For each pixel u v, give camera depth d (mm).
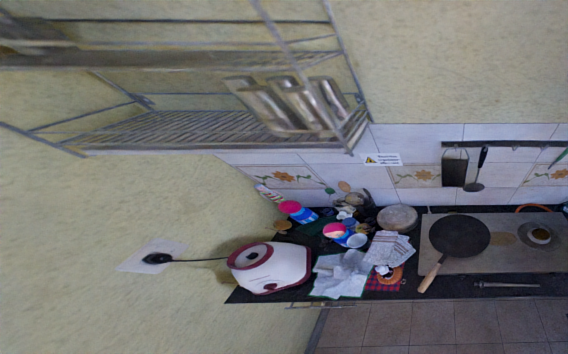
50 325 387
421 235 824
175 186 573
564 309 1328
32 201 372
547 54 417
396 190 904
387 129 586
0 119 347
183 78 446
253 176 785
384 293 719
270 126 379
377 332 1226
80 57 317
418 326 1251
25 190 366
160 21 350
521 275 771
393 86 472
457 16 359
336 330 1233
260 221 839
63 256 402
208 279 649
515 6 348
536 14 358
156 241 528
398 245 843
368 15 355
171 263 561
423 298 704
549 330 1239
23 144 365
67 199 407
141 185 508
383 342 1189
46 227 385
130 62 289
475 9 350
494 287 737
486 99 507
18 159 361
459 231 793
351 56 413
